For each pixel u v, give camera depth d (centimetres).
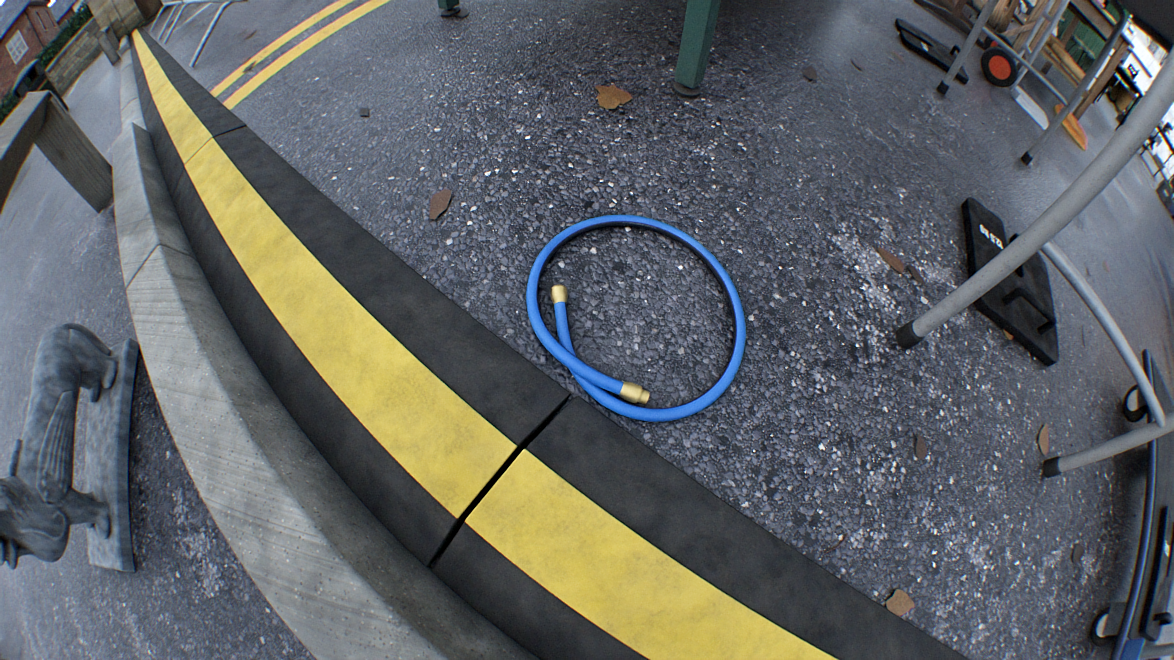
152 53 114.3
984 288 32.3
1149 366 31.8
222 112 70.0
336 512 33.8
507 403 41.4
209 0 96.9
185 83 82.3
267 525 29.2
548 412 42.1
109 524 30.7
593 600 32.8
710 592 32.9
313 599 27.0
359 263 48.6
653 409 43.3
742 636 31.0
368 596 27.7
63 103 148.5
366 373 40.9
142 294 39.2
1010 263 27.9
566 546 34.8
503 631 34.4
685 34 55.5
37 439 20.2
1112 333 20.0
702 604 32.5
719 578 33.9
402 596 29.9
